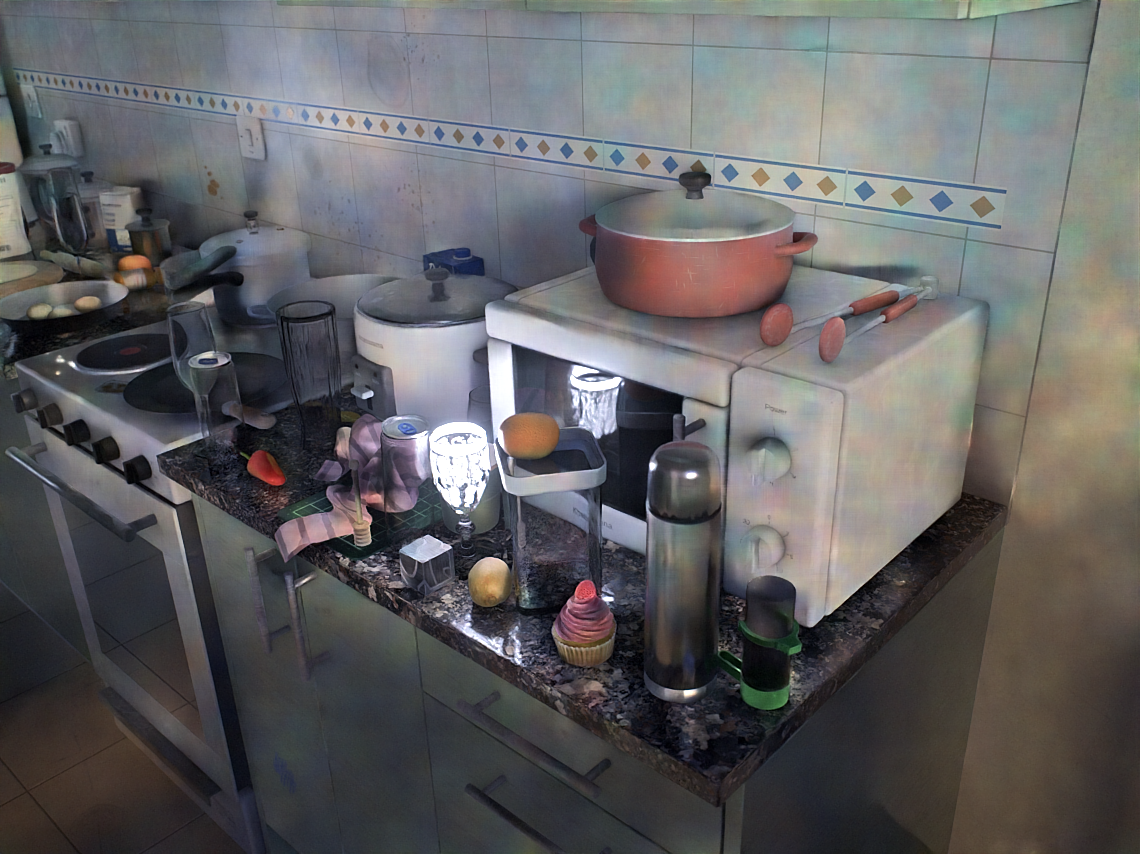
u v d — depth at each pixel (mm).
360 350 1497
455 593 1133
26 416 1860
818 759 1023
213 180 2337
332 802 1558
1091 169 1096
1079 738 1328
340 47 1870
